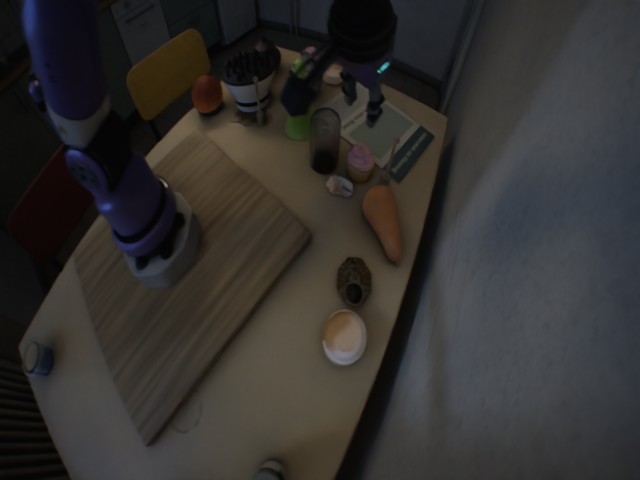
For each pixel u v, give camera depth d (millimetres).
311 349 359
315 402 327
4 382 434
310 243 436
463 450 131
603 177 82
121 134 231
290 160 521
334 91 646
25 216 416
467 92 641
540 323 109
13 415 403
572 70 123
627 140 66
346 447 301
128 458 263
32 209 433
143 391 299
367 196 418
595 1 93
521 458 82
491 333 161
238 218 436
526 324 123
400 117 603
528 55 221
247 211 443
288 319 378
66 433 256
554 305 102
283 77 675
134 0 1222
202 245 410
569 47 129
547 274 116
